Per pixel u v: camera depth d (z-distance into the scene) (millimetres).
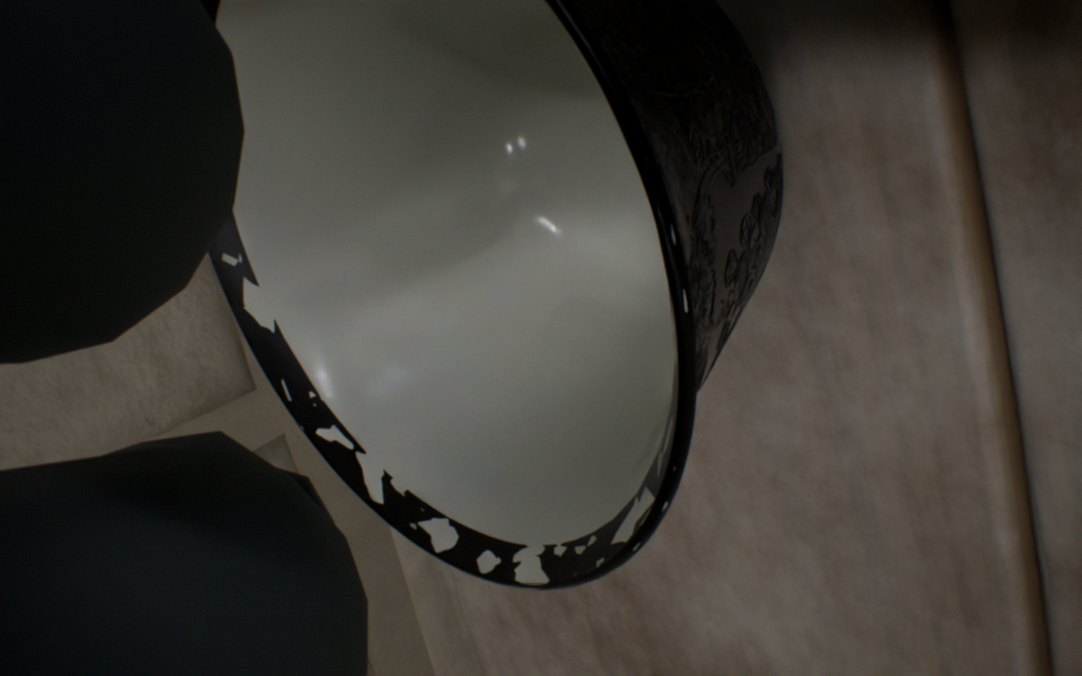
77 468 81
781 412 232
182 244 71
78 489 80
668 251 151
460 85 231
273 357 230
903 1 183
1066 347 186
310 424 229
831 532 235
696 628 274
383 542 343
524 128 236
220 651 77
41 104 63
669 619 279
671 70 169
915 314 203
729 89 180
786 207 213
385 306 232
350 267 232
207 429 311
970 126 190
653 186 150
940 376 204
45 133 63
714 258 170
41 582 75
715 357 185
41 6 64
